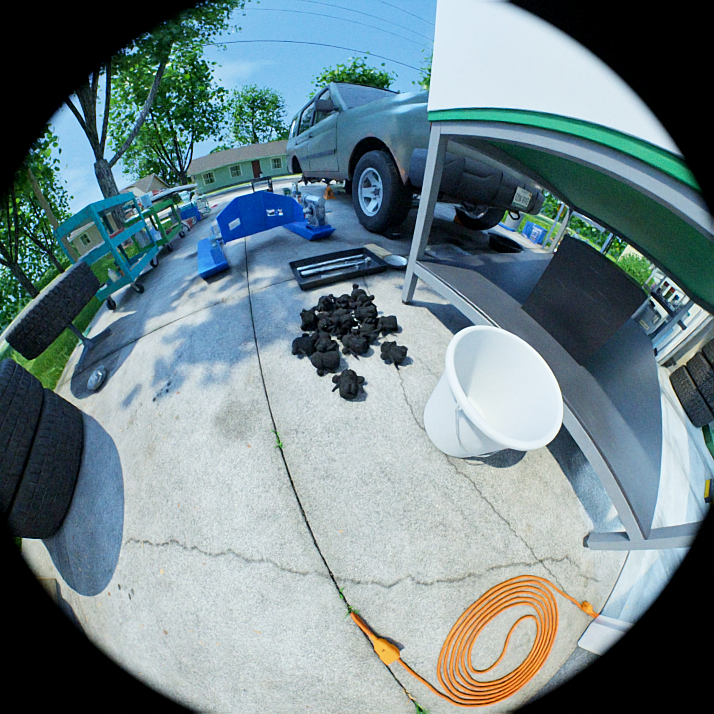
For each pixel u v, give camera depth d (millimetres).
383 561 328
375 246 1264
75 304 444
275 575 294
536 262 917
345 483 448
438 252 1347
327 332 755
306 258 1107
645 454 191
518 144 220
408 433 532
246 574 284
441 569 304
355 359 693
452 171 746
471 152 690
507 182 802
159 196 1538
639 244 437
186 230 2291
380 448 506
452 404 356
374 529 378
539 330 486
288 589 275
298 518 389
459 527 366
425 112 567
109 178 1595
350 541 360
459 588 265
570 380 367
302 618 229
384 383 634
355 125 987
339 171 1547
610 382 356
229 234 1168
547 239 1965
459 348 427
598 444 252
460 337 389
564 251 345
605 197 265
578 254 311
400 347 668
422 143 711
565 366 397
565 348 435
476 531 353
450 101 245
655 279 1162
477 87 172
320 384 628
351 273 1005
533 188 906
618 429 260
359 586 290
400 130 738
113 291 891
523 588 219
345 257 1209
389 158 1011
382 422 553
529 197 931
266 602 245
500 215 1629
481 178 774
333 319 687
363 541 360
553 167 325
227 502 392
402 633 204
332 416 562
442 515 390
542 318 488
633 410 283
